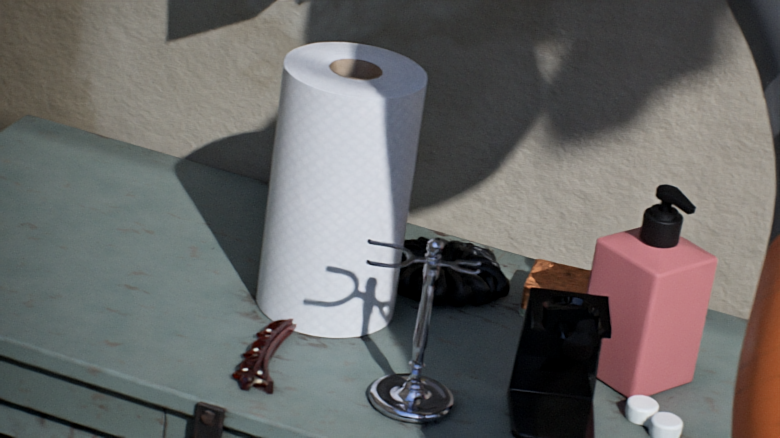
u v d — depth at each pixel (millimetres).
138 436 1888
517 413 1878
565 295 1869
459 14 2114
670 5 2041
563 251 2169
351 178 1897
